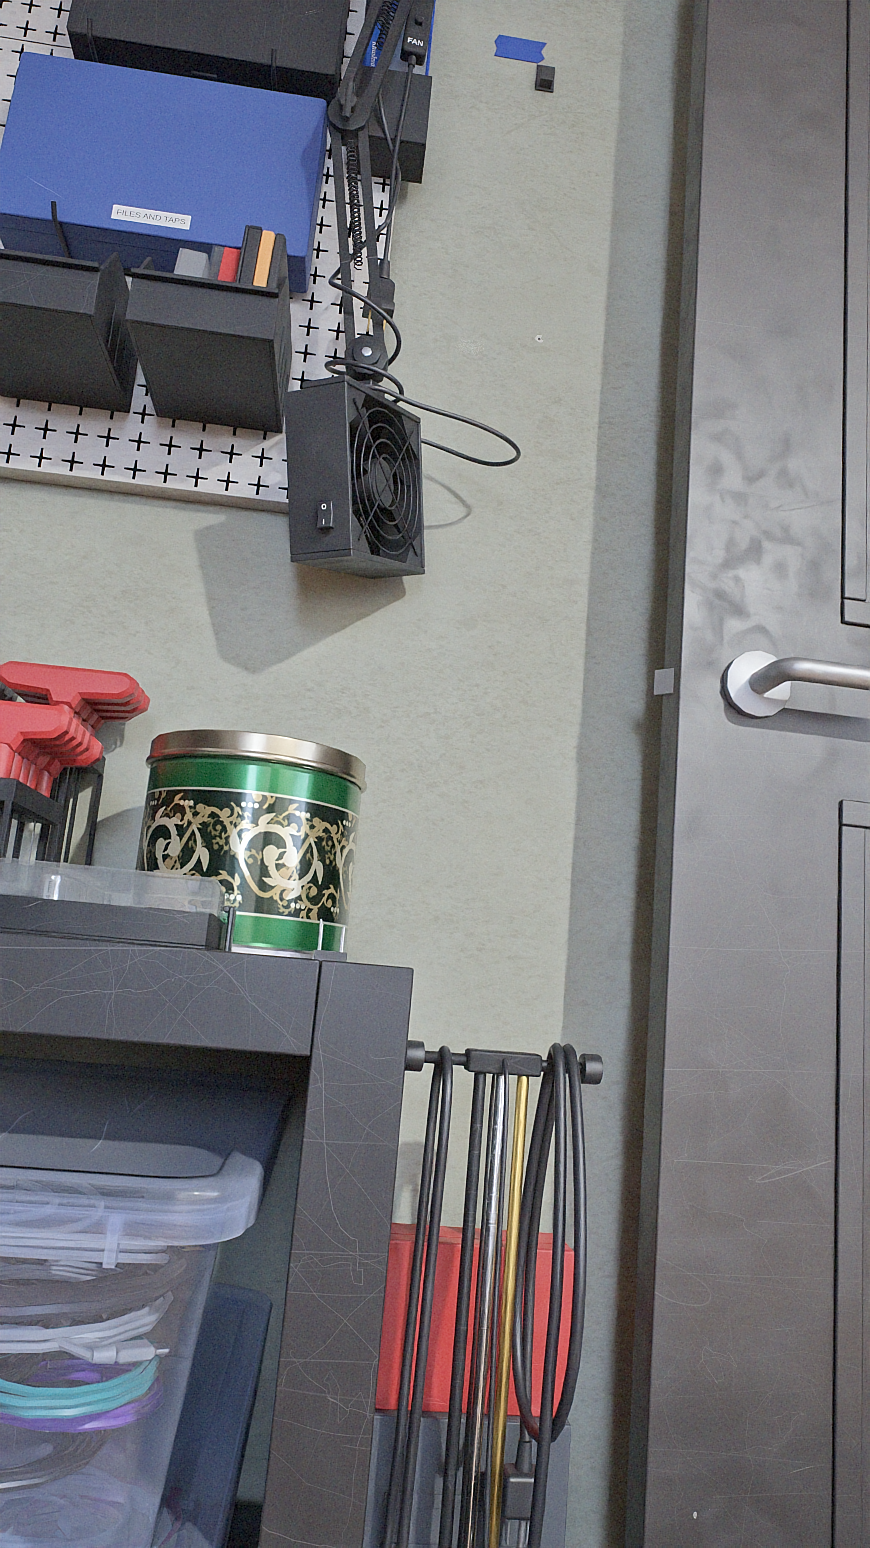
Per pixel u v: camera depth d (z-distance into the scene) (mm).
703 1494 669
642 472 921
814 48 898
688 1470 671
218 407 834
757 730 773
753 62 884
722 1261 698
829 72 895
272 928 647
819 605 800
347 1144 399
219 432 862
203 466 855
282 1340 384
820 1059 734
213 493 852
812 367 838
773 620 791
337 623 865
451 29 986
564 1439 676
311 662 856
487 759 857
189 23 869
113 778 821
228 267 759
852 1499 680
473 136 967
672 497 832
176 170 844
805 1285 704
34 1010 396
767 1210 709
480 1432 608
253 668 850
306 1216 393
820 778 774
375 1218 395
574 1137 615
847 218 867
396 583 877
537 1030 820
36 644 835
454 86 975
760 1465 678
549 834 850
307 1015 407
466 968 823
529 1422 619
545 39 995
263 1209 774
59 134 840
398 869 832
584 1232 588
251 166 853
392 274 931
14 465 838
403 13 856
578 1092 630
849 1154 721
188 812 659
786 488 814
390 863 832
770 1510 674
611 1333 784
